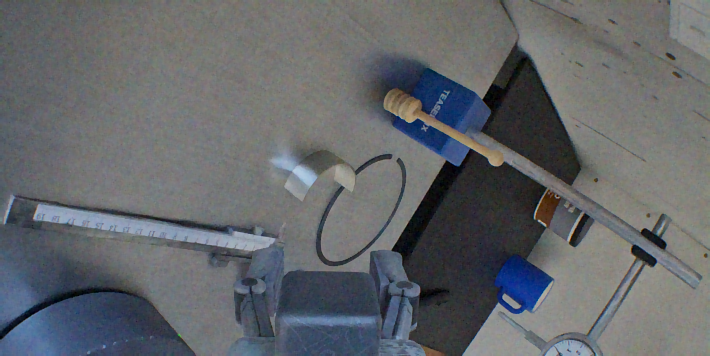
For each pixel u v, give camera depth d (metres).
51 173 0.262
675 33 0.246
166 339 0.332
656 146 0.619
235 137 0.350
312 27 0.342
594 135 0.808
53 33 0.221
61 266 0.299
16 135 0.235
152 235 0.336
